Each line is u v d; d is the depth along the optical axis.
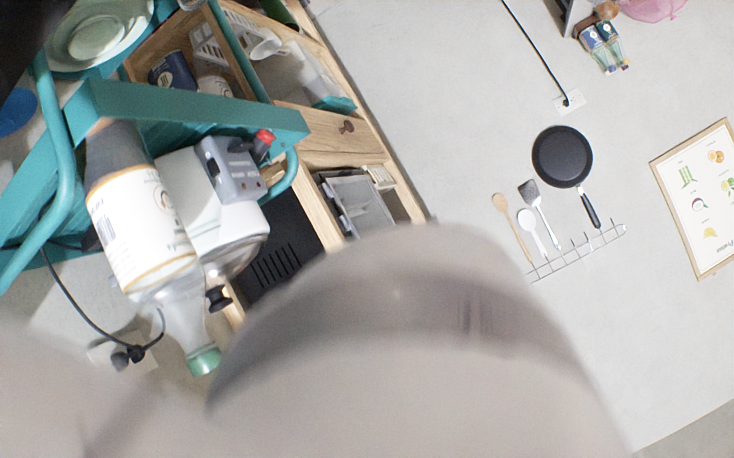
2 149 0.605
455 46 1.781
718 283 1.557
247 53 1.067
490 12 1.716
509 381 0.053
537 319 0.074
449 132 1.840
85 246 0.629
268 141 0.701
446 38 1.787
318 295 0.076
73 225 0.629
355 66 1.918
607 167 1.664
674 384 1.661
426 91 1.844
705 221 1.546
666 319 1.651
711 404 1.605
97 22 0.684
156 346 0.744
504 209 1.797
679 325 1.634
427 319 0.064
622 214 1.668
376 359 0.057
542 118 1.719
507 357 0.058
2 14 0.192
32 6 0.206
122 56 0.844
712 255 1.549
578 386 0.059
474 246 0.115
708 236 1.548
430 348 0.058
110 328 0.676
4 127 0.505
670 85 1.528
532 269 1.810
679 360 1.646
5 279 0.404
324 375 0.056
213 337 0.879
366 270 0.079
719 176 1.501
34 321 0.552
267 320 0.077
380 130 1.924
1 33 0.205
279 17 1.526
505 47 1.721
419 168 1.897
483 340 0.062
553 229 1.764
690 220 1.568
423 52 1.824
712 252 1.548
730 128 1.447
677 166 1.560
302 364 0.059
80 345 0.608
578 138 1.638
